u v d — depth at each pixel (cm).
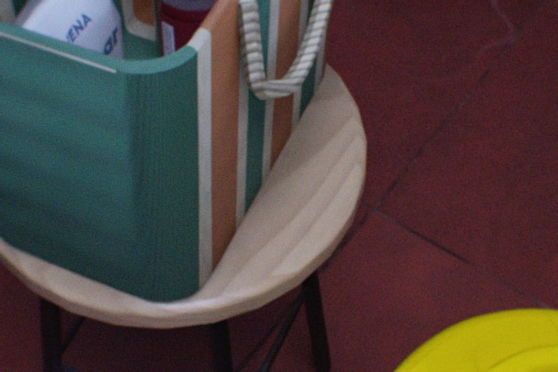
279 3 78.0
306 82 93.0
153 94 66.7
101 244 81.5
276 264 87.7
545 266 143.2
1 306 138.3
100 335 136.3
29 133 74.1
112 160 72.6
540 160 153.0
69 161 74.7
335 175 92.7
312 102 97.2
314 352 129.7
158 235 78.1
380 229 146.0
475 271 142.6
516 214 147.7
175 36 92.4
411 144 154.1
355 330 137.4
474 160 152.7
